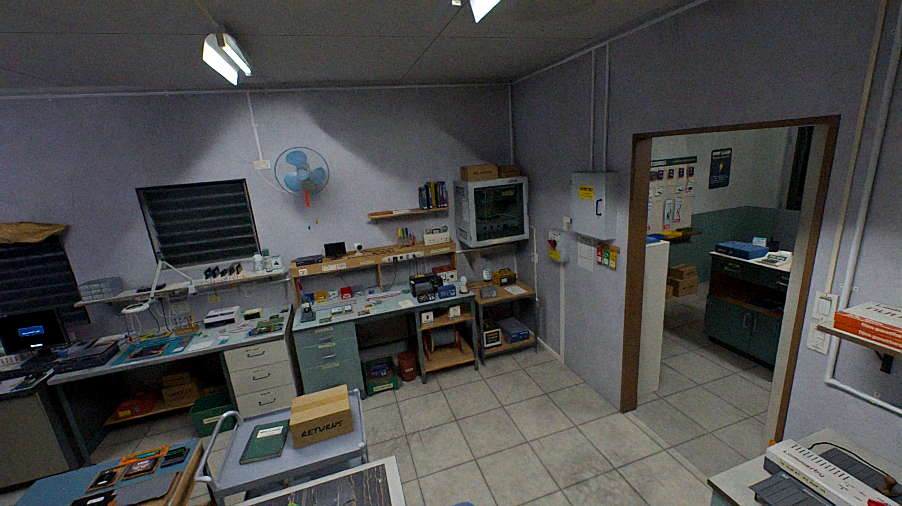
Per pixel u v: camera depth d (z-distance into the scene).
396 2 1.632
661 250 2.663
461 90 3.479
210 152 2.975
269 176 3.143
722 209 4.858
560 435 2.597
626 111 2.297
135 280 3.009
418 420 2.856
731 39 1.659
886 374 1.331
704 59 1.788
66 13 1.481
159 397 3.126
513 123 3.704
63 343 2.723
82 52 1.941
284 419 1.824
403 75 3.120
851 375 1.427
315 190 3.279
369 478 1.494
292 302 3.430
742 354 3.320
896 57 1.183
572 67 2.722
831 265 1.428
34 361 2.672
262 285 3.317
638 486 2.171
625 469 2.289
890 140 1.236
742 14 1.602
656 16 2.001
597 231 2.563
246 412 2.869
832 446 1.435
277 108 3.051
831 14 1.329
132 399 2.965
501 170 3.433
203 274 3.152
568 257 3.105
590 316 2.959
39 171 2.679
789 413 1.658
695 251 4.874
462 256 3.857
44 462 2.475
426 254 3.497
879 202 1.283
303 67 2.601
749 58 1.602
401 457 2.518
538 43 2.474
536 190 3.470
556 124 3.015
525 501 2.135
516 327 3.715
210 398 2.998
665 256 2.688
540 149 3.299
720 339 3.451
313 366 2.940
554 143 3.081
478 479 2.302
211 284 3.008
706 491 2.107
